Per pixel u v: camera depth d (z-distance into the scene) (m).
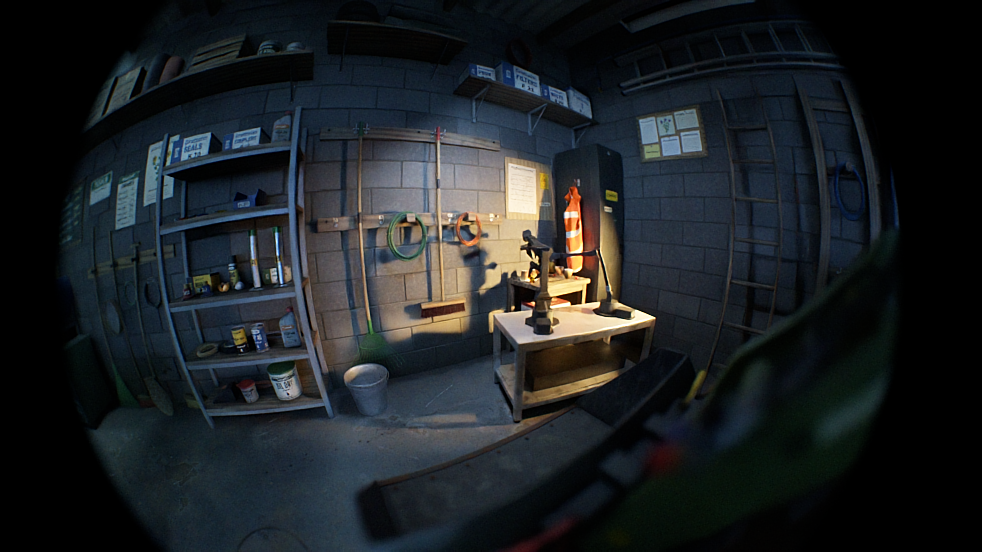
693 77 1.120
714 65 0.926
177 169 0.613
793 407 0.100
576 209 2.002
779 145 0.738
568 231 2.035
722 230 1.327
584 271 2.143
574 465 0.435
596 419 1.230
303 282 1.221
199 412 0.900
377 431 1.226
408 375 1.868
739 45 0.630
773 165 0.835
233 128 0.951
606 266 2.052
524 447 1.090
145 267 0.701
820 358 0.120
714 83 1.008
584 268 2.139
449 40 1.254
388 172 1.574
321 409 1.342
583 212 2.064
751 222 1.104
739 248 1.220
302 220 1.318
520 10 1.543
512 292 2.158
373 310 1.675
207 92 0.705
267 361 1.059
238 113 0.938
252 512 0.469
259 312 1.269
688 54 1.070
